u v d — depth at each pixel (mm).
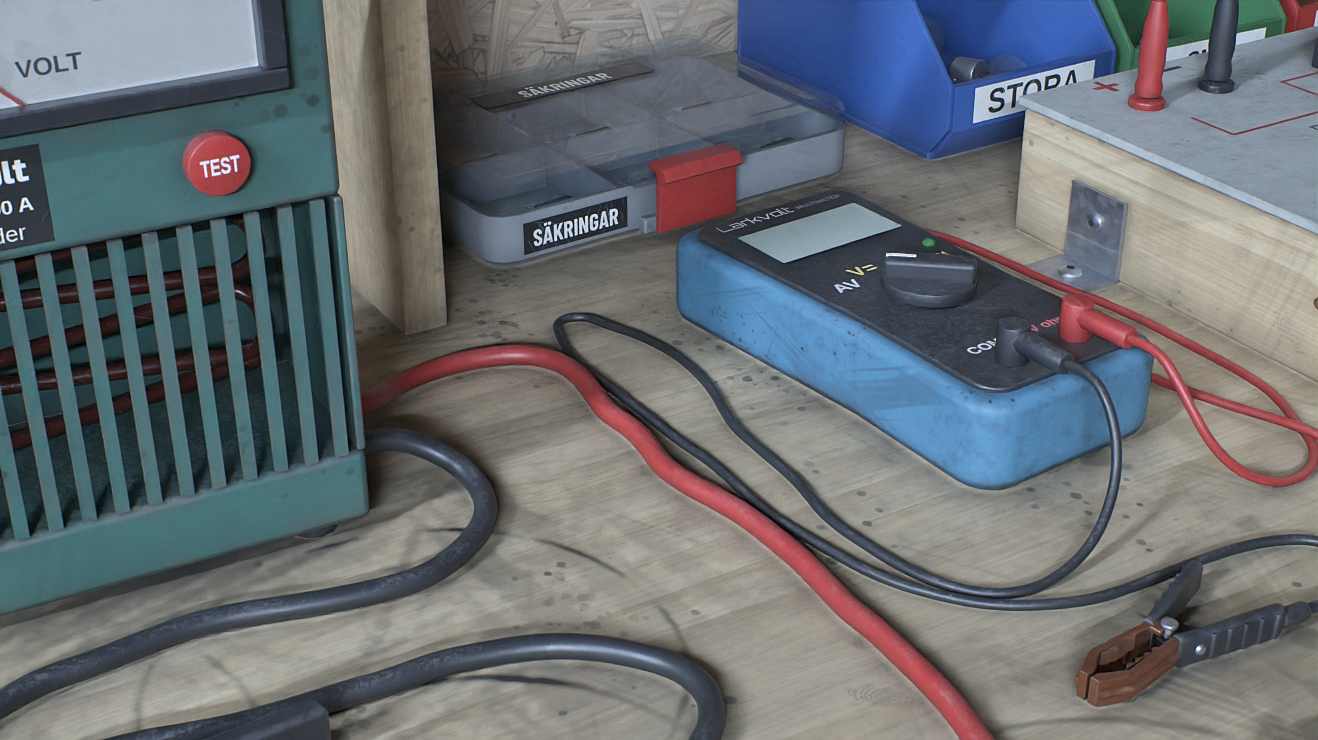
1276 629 529
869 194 829
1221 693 511
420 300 704
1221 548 569
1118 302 729
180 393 579
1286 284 669
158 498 545
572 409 656
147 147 498
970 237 786
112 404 525
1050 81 869
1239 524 587
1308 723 499
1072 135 747
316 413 593
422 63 664
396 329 713
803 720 502
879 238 697
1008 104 860
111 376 556
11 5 465
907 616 544
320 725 480
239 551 576
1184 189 701
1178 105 755
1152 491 605
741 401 660
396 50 656
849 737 495
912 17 846
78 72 480
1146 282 731
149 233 510
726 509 587
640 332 701
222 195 509
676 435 632
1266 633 529
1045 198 771
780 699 510
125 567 549
